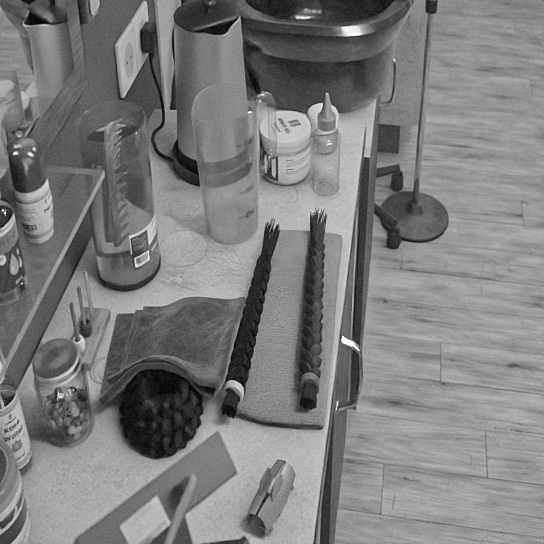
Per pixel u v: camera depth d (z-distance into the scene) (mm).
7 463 869
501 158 2994
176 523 515
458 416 2122
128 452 1001
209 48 1291
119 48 1360
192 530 919
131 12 1436
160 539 549
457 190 2852
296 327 1123
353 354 1936
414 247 2629
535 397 2160
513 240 2644
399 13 1631
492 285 2489
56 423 993
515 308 2412
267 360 1081
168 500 554
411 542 1857
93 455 998
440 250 2615
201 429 1025
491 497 1937
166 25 1632
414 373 2235
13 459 874
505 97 3321
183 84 1341
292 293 1173
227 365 1036
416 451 2044
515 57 3579
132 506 544
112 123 1141
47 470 983
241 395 1025
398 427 2101
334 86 1678
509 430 2083
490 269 2542
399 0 1675
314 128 1448
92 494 957
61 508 943
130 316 1172
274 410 1023
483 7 3971
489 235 2666
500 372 2228
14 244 847
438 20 3866
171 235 1312
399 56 2832
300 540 907
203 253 1277
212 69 1308
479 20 3862
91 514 937
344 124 1710
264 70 1706
